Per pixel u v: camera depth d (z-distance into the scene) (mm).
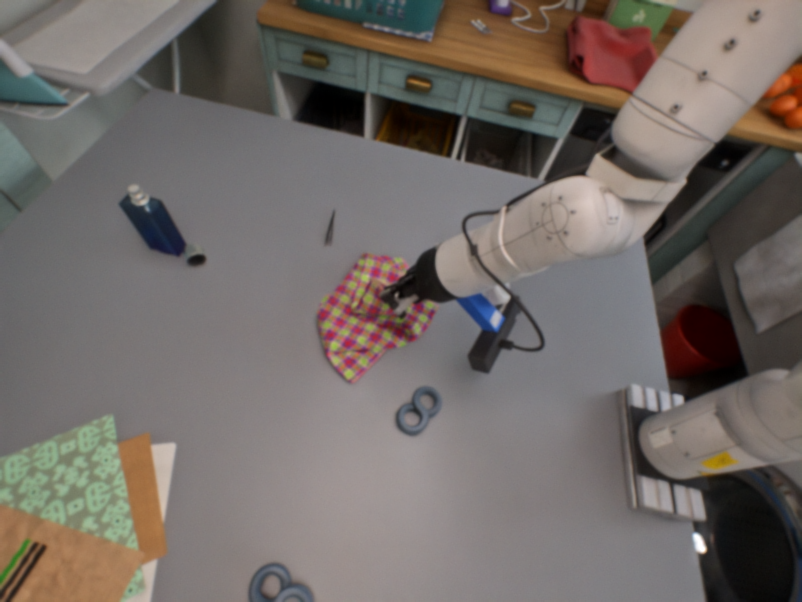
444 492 541
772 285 1120
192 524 486
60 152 1331
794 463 904
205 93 2015
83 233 690
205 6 1238
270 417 565
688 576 523
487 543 515
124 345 594
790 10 212
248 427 554
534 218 330
